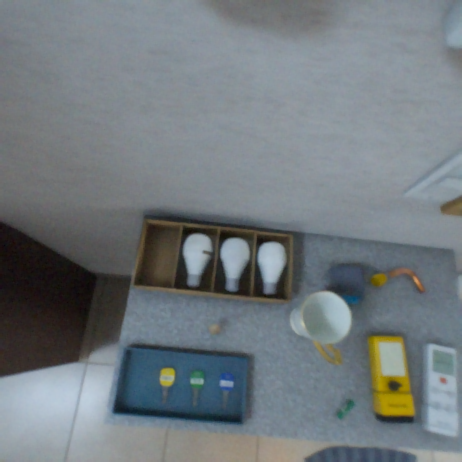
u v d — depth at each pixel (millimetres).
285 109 325
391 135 348
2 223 799
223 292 616
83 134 402
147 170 477
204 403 554
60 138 416
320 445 1346
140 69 293
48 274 1049
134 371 562
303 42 251
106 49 275
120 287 1489
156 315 597
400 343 583
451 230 586
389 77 275
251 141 383
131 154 437
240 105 325
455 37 210
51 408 1317
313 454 1330
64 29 260
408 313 633
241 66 279
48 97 341
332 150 384
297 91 300
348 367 593
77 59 289
